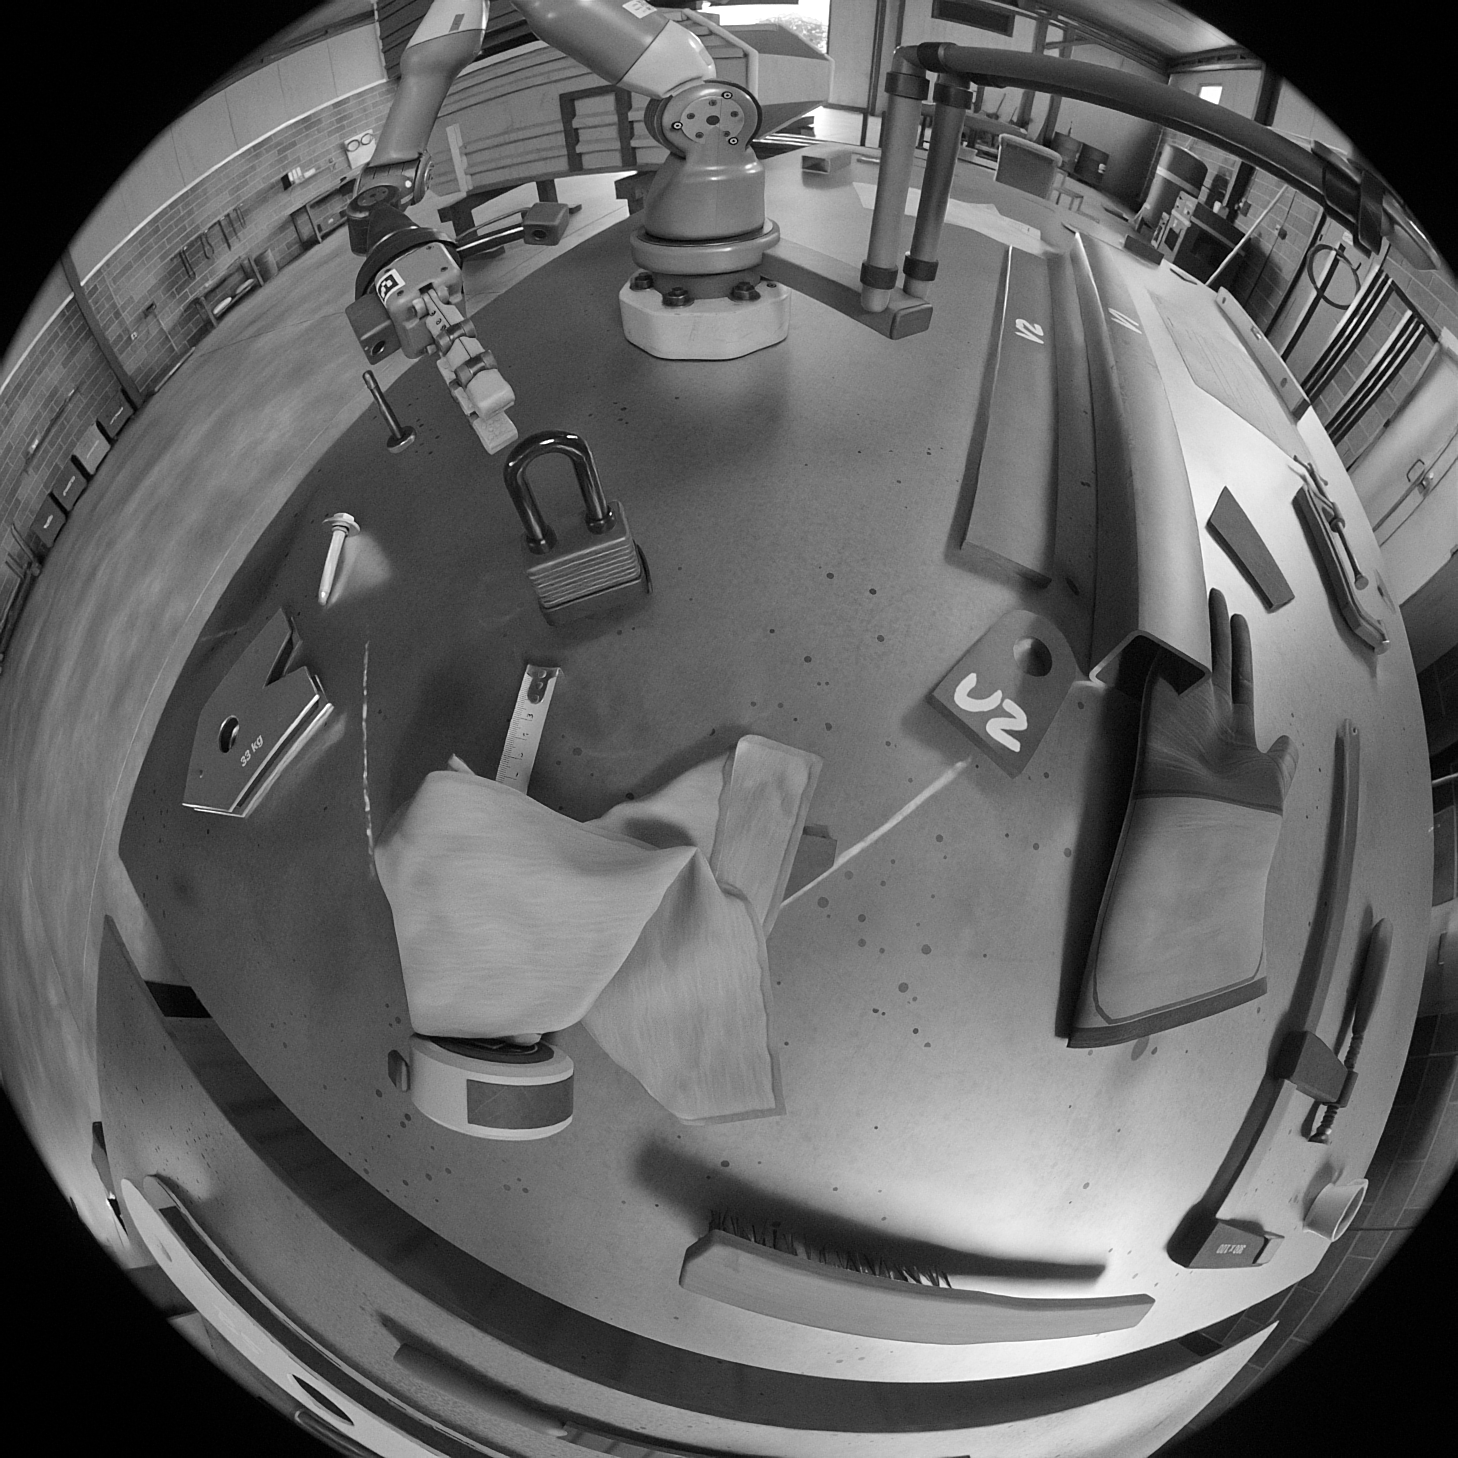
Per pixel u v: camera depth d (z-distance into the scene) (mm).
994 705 267
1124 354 341
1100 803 259
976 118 2896
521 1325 180
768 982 229
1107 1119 195
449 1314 139
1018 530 311
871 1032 222
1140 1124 191
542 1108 160
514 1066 162
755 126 214
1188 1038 207
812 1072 215
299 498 345
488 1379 114
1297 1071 166
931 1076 213
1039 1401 118
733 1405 150
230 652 290
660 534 315
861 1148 200
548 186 2359
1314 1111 162
